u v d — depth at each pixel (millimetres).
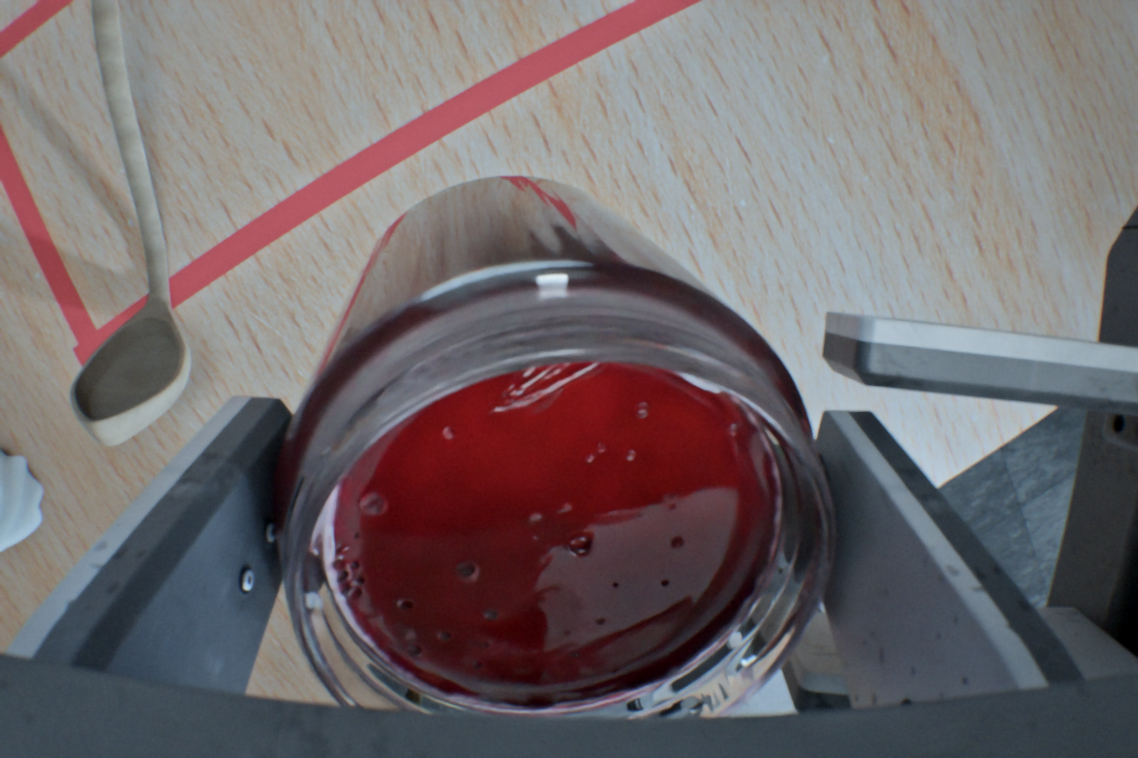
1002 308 431
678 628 103
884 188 420
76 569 60
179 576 65
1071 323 434
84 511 440
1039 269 428
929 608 65
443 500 89
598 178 417
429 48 405
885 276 427
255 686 459
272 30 401
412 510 89
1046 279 429
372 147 412
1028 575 1239
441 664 99
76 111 404
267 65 404
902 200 421
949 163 418
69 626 53
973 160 418
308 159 412
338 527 87
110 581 59
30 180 409
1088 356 80
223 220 416
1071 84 411
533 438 88
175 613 64
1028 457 1205
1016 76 410
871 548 80
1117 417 97
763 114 413
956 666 59
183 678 64
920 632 66
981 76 410
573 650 102
